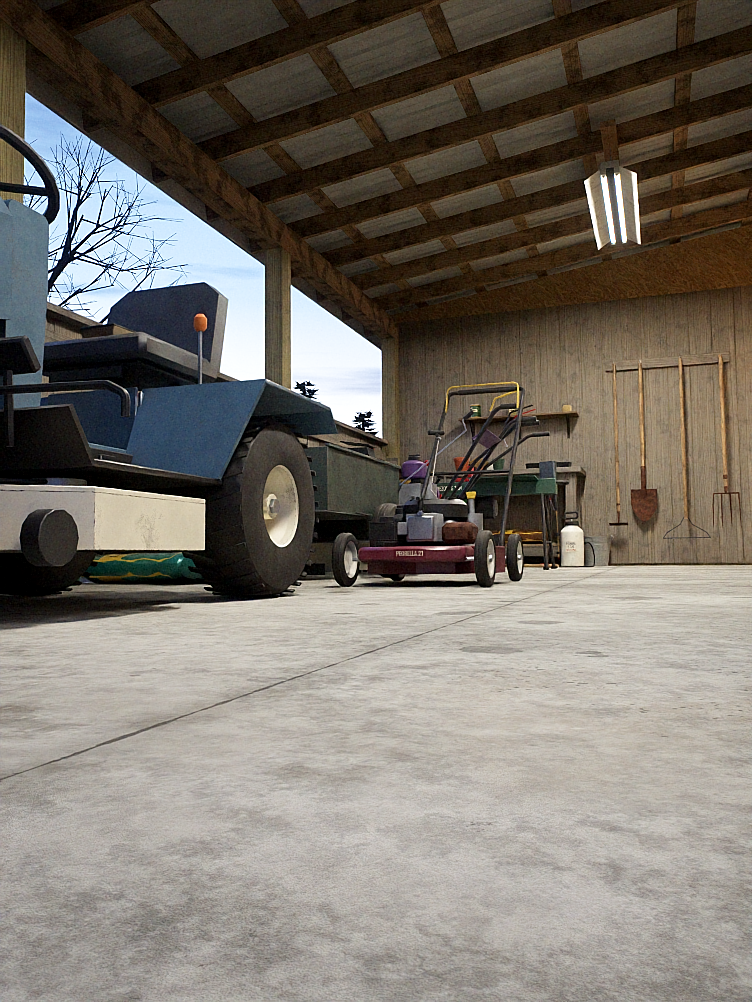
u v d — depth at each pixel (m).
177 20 3.910
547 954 0.236
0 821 0.361
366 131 4.988
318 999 0.214
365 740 0.509
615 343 7.504
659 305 7.401
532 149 5.552
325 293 6.677
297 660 0.900
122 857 0.315
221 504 2.059
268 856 0.315
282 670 0.823
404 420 8.115
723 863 0.304
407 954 0.237
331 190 5.725
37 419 1.565
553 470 5.933
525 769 0.437
